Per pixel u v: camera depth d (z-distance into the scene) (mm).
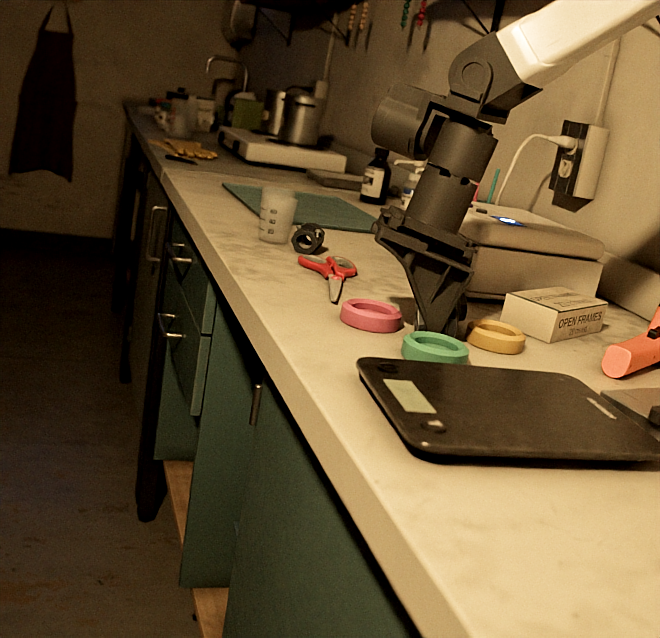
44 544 1771
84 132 4189
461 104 719
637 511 509
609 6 648
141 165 3412
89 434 2345
